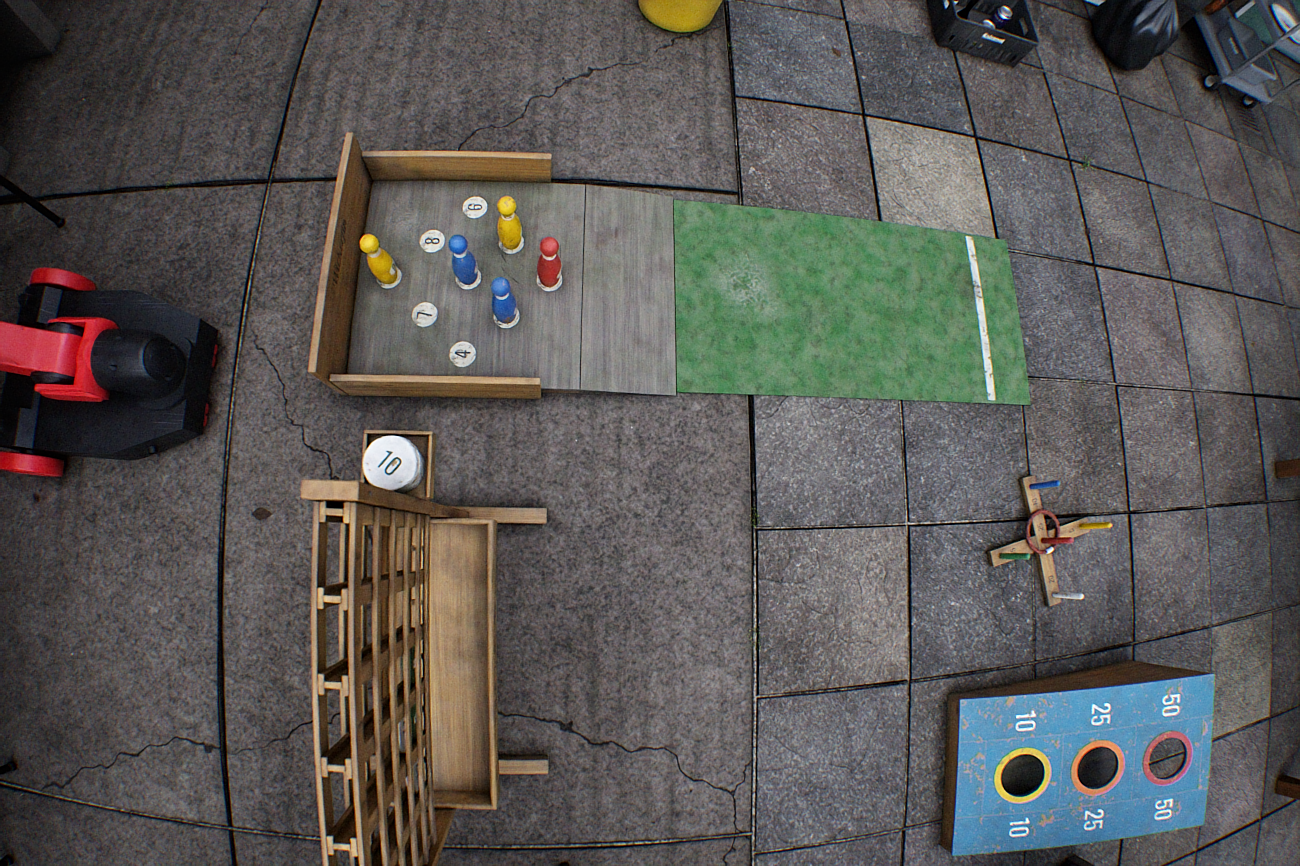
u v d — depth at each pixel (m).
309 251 1.675
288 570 1.521
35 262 1.533
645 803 1.546
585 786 1.533
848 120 2.015
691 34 1.991
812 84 2.022
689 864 1.528
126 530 1.462
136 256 1.592
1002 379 1.916
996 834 1.536
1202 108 2.435
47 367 1.180
